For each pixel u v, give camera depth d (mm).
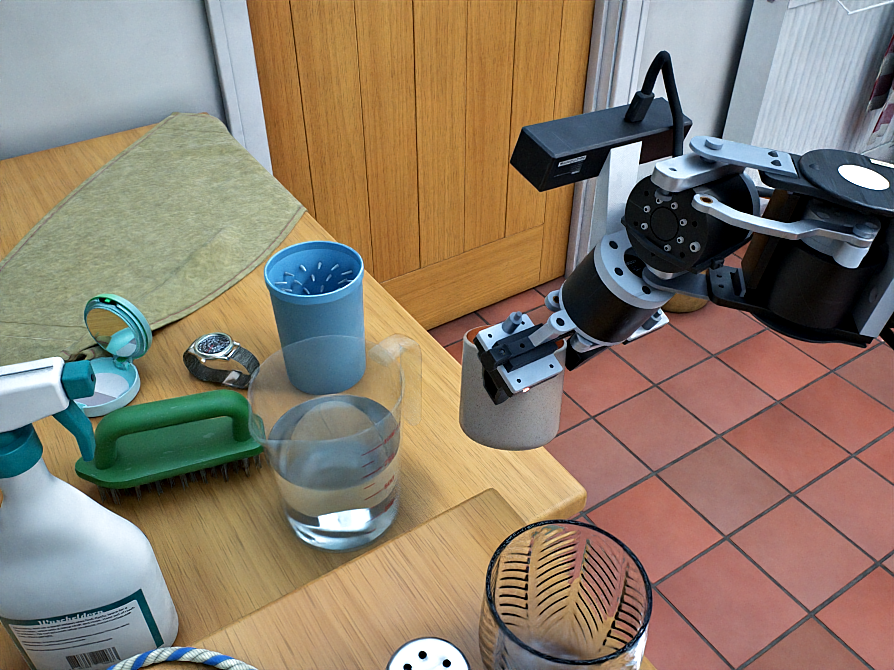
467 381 609
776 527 1611
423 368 845
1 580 507
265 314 918
